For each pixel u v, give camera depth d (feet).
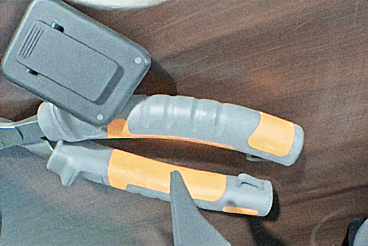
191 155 0.633
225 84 0.497
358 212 0.750
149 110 0.467
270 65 0.460
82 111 0.438
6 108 0.528
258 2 0.375
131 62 0.410
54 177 0.689
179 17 0.401
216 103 0.469
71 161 0.553
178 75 0.487
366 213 0.751
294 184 0.686
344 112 0.519
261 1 0.373
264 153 0.498
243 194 0.599
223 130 0.473
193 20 0.405
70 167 0.558
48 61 0.383
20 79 0.400
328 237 0.845
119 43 0.394
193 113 0.465
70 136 0.499
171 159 0.644
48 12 0.358
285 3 0.372
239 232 0.842
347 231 0.818
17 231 0.868
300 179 0.672
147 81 0.497
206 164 0.652
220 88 0.504
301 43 0.421
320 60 0.441
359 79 0.458
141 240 0.887
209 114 0.464
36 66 0.384
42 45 0.370
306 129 0.562
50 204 0.767
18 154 0.628
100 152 0.573
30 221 0.827
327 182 0.673
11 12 0.383
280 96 0.508
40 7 0.353
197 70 0.478
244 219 0.797
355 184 0.671
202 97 0.521
